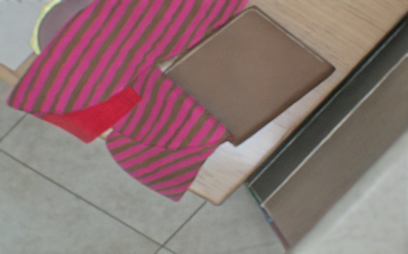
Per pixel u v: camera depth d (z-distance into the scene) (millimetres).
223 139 487
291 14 528
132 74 504
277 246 1264
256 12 511
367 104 457
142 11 516
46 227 1265
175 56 526
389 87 438
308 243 278
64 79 510
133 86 511
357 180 285
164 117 502
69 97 513
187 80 508
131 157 515
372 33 527
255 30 510
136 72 503
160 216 1266
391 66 509
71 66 509
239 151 523
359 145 365
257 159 523
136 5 516
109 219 1266
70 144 1272
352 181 309
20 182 1269
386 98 413
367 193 278
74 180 1269
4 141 1273
